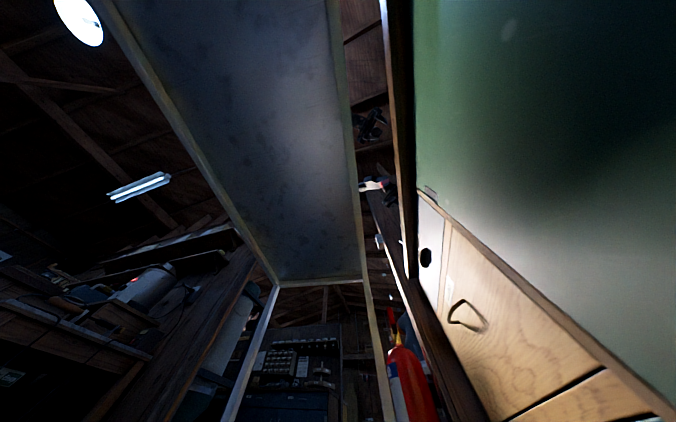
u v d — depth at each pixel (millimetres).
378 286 4623
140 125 2613
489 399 359
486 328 305
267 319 640
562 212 145
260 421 2133
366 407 4102
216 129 422
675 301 100
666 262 100
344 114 365
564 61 122
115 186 2956
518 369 249
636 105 97
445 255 400
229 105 390
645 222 104
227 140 435
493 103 184
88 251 3435
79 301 1068
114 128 2575
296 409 2133
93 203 3024
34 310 607
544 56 132
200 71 358
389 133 2397
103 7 296
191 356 858
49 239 3111
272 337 3533
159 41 335
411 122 407
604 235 123
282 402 2219
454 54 221
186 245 1791
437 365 533
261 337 589
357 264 680
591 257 133
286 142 429
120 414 713
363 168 2825
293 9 299
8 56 2051
